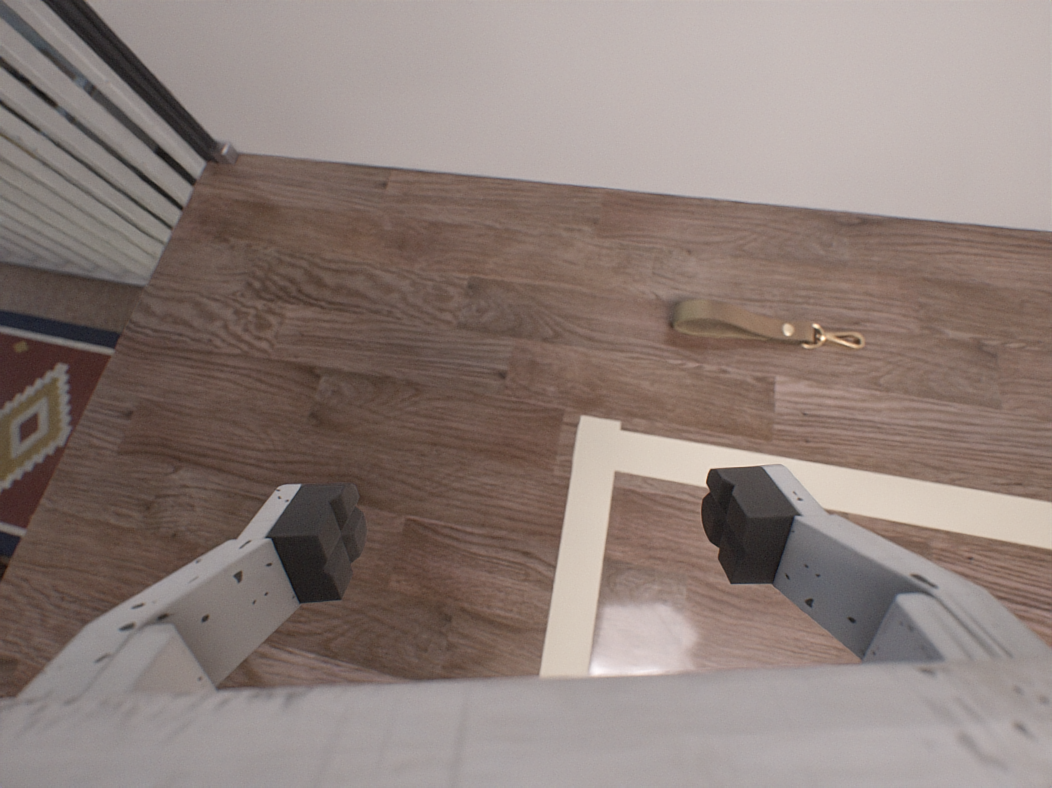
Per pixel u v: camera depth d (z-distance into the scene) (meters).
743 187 0.432
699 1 0.292
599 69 0.348
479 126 0.423
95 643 0.058
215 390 0.438
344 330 0.445
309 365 0.437
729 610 0.344
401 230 0.475
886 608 0.067
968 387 0.378
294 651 0.362
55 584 0.394
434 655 0.352
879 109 0.336
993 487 0.353
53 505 0.417
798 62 0.316
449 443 0.402
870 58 0.304
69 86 0.633
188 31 0.386
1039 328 0.387
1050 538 0.340
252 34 0.377
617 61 0.339
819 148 0.376
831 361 0.394
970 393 0.376
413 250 0.466
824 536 0.072
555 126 0.407
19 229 1.198
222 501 0.404
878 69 0.310
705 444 0.382
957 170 0.371
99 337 1.340
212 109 0.469
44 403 1.288
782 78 0.328
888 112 0.337
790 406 0.386
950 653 0.053
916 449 0.367
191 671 0.062
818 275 0.419
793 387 0.390
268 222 0.494
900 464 0.364
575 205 0.466
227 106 0.461
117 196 0.916
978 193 0.388
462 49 0.354
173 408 0.436
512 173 0.474
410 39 0.354
